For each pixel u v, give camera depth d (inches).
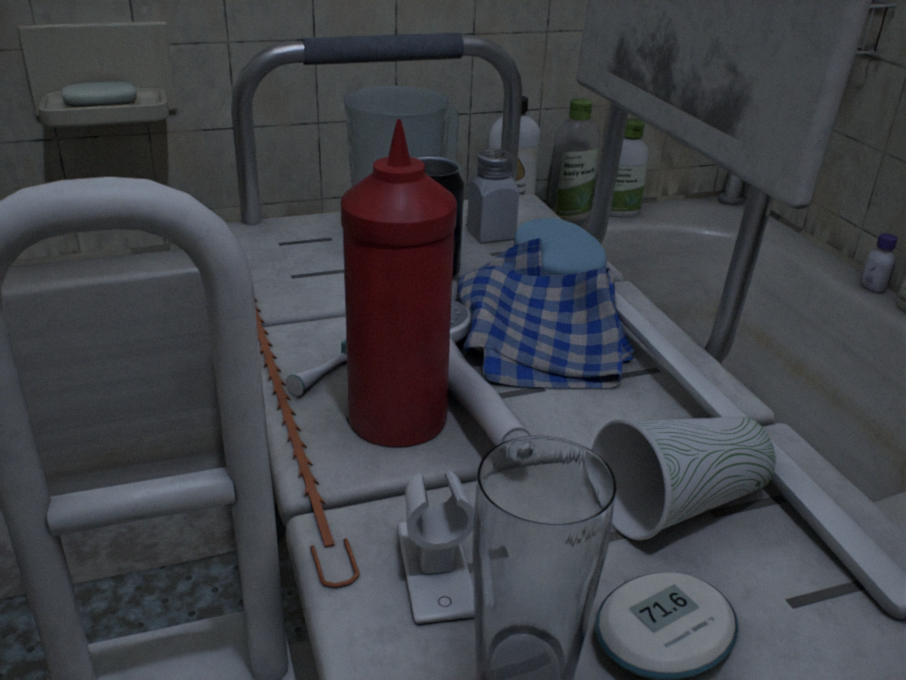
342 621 20.35
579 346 30.85
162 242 46.53
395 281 23.21
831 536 22.47
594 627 20.45
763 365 47.76
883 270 44.36
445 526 21.04
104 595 41.93
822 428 43.51
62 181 15.91
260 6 42.31
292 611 41.48
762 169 27.94
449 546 20.76
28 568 19.17
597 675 19.30
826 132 25.70
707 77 30.20
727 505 24.33
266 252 37.38
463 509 20.75
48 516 18.83
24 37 39.52
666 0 32.10
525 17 46.81
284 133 45.74
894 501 30.91
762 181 27.99
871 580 21.33
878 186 45.66
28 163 42.46
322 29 43.76
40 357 44.10
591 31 37.54
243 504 20.17
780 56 26.70
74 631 20.55
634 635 19.19
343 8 43.59
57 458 46.42
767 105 27.45
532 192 49.77
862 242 47.24
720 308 31.64
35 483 18.35
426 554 20.99
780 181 27.19
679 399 28.80
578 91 49.95
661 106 33.02
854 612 21.13
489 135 47.95
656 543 22.94
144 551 44.75
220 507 47.69
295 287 34.70
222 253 17.06
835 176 48.48
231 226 39.61
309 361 30.02
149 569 43.47
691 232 51.95
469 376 26.81
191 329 46.12
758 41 27.58
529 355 29.58
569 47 48.45
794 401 45.36
